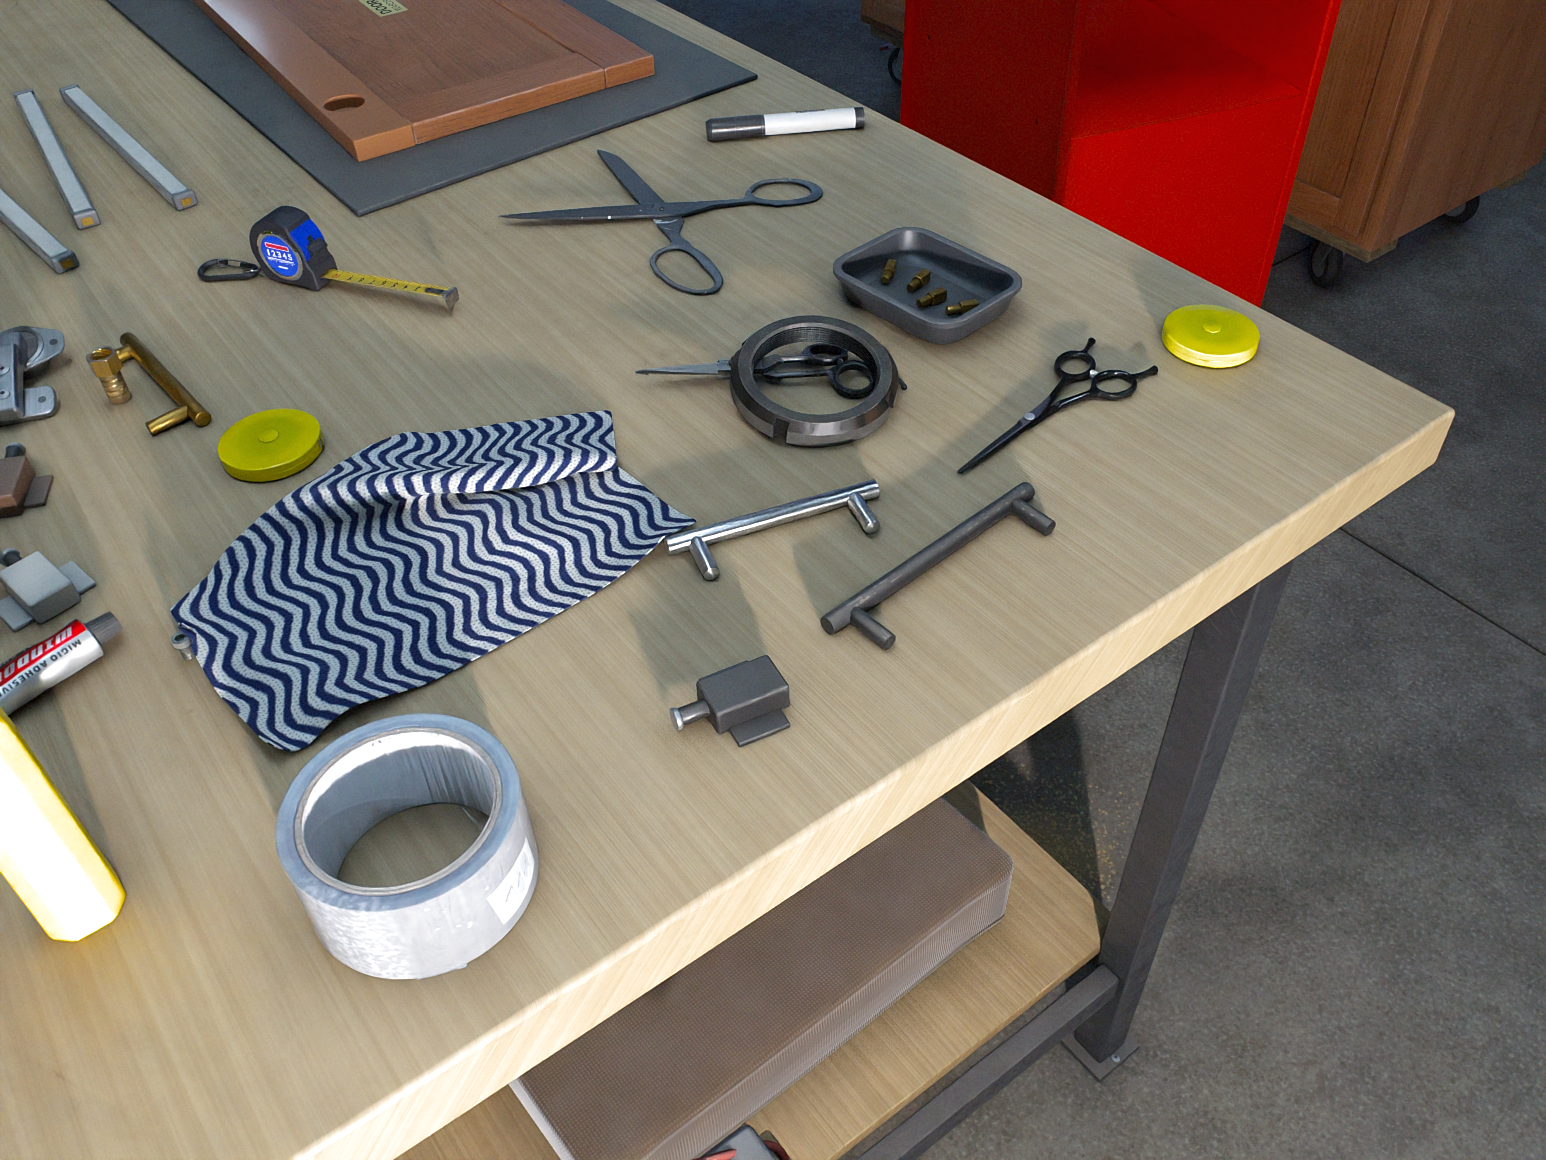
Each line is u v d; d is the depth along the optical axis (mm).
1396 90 2136
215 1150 481
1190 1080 1386
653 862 571
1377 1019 1430
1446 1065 1389
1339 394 811
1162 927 1236
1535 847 1588
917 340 866
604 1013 557
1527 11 2192
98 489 771
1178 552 709
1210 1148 1333
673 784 602
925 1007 1243
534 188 1038
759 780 602
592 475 767
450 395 832
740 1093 1111
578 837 581
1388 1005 1442
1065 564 704
